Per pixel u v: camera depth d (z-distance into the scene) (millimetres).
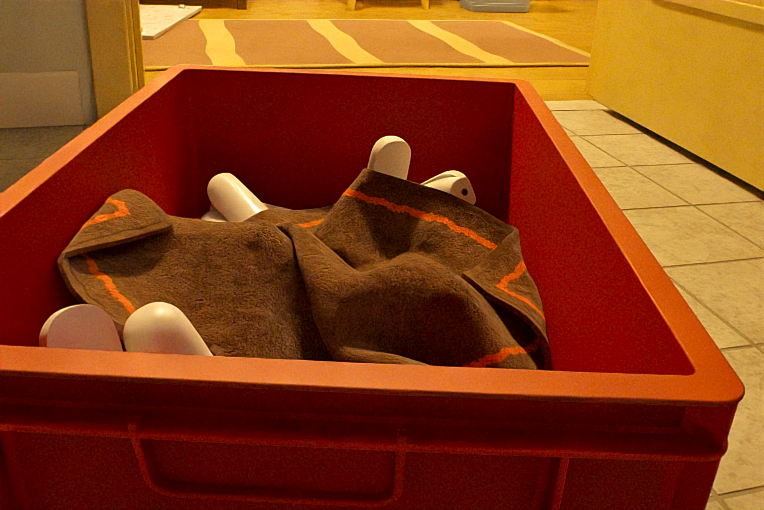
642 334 354
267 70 755
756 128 967
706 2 1042
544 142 597
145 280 497
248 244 520
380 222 655
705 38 1055
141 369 277
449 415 296
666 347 323
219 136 780
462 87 755
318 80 754
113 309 454
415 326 512
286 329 513
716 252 811
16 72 1097
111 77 1124
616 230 416
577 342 466
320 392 292
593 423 297
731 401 274
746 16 964
